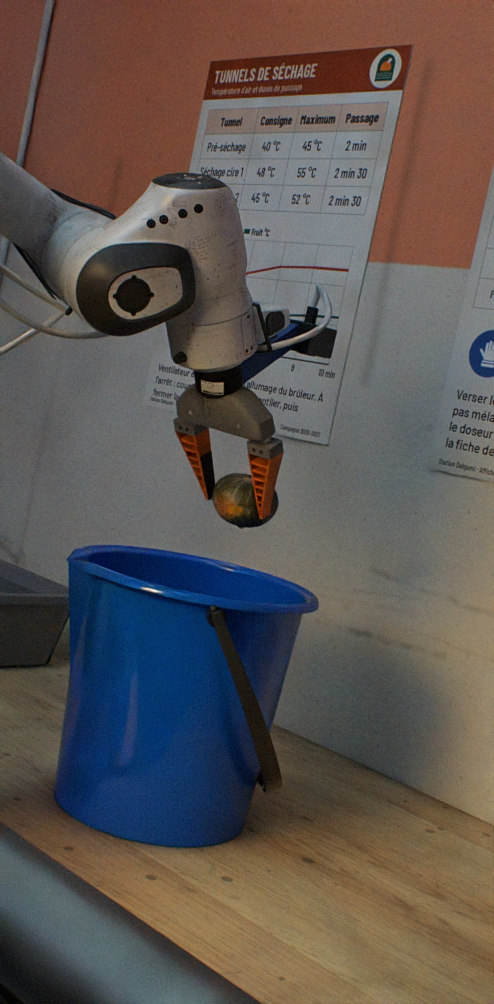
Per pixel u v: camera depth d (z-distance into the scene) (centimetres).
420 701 153.0
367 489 161.8
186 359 109.9
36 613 169.7
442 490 153.3
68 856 108.3
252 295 179.7
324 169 171.6
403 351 159.5
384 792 147.4
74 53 217.0
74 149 214.6
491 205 151.3
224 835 119.0
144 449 194.5
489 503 148.3
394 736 155.4
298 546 169.6
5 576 186.8
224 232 104.0
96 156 209.9
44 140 221.3
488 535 148.0
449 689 150.1
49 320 104.6
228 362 109.6
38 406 215.7
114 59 208.6
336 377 166.8
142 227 101.8
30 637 170.6
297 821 130.3
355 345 165.4
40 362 216.4
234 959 94.9
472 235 153.4
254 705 110.3
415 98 161.7
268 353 117.9
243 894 107.8
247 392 113.8
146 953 17.4
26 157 224.9
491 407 148.8
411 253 160.0
